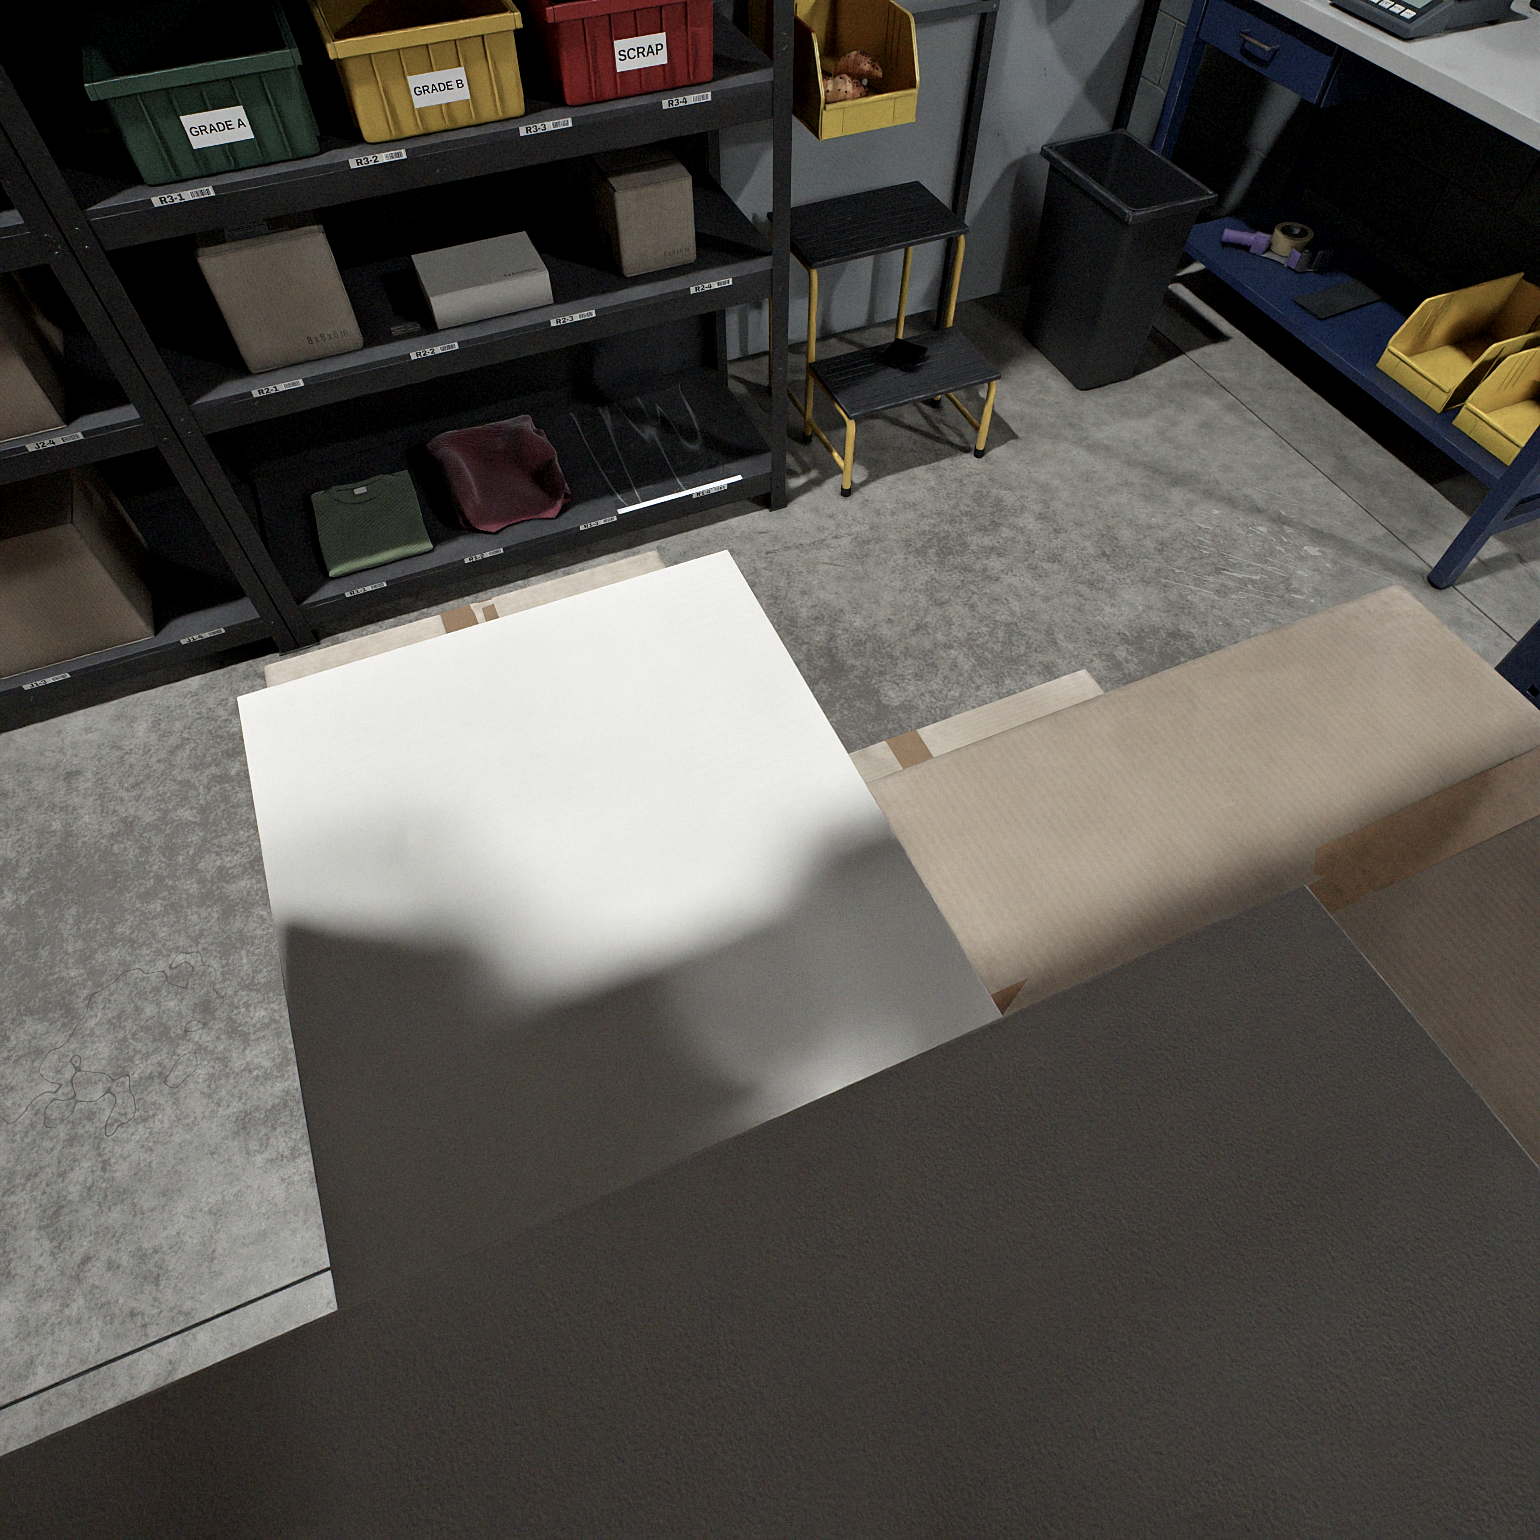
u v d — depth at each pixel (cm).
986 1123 20.0
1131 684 85.1
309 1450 16.9
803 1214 19.0
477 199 214.6
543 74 175.4
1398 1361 17.6
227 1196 159.5
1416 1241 18.7
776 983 47.5
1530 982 69.4
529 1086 44.7
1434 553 243.9
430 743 55.7
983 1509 16.4
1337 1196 19.2
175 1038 174.5
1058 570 240.6
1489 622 230.7
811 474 261.2
